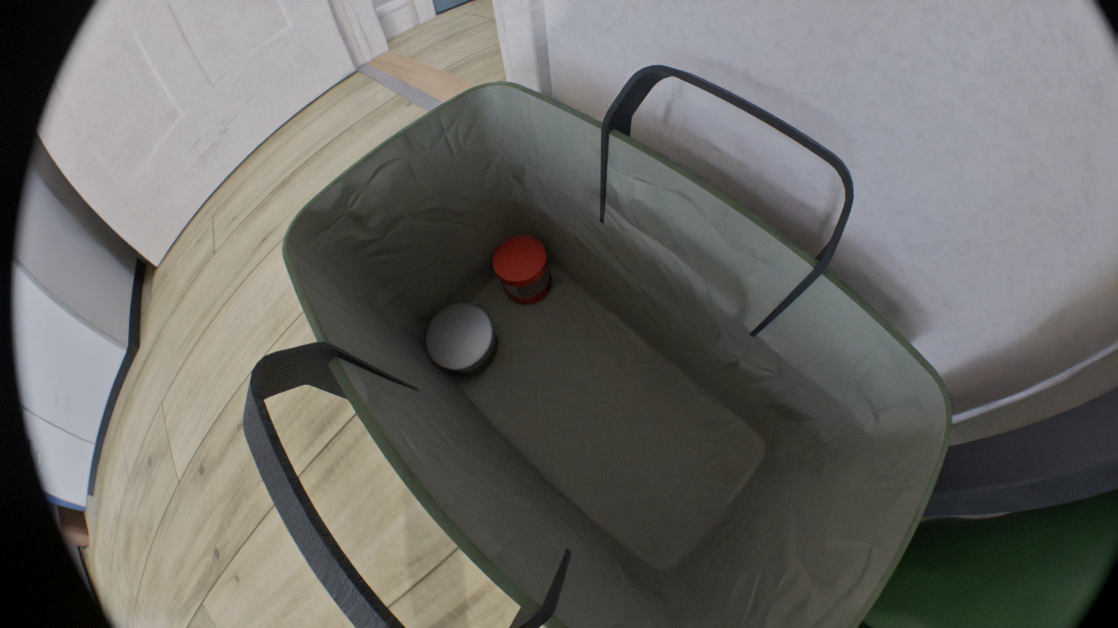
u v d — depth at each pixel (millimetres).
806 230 223
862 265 202
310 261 184
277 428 317
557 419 333
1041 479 54
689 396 342
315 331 136
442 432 184
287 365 104
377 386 152
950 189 119
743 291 205
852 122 144
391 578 255
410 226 258
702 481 304
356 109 617
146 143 274
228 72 397
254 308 394
